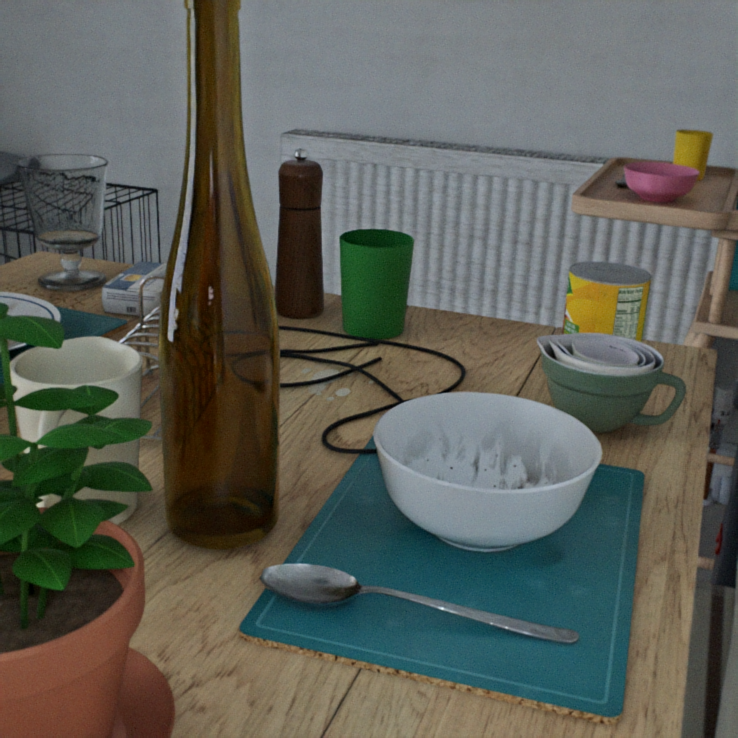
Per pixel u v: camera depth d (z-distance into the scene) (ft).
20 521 1.224
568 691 1.722
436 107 7.445
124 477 1.413
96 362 2.278
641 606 1.999
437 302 7.535
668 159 7.006
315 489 2.399
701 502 2.412
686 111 6.859
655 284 6.938
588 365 2.647
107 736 1.507
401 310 3.389
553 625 1.896
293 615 1.896
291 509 2.306
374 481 2.405
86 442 1.229
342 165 7.415
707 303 5.757
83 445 1.224
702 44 6.682
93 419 1.395
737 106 6.738
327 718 1.669
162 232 8.641
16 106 8.712
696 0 6.604
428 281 7.514
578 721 1.683
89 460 2.095
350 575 1.968
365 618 1.895
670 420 2.854
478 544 2.035
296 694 1.720
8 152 8.907
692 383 3.124
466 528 1.994
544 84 7.121
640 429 2.789
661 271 6.877
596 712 1.677
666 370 3.220
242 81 7.906
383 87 7.531
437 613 1.918
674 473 2.546
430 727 1.657
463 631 1.869
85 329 3.318
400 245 3.454
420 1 7.220
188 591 1.990
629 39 6.826
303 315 3.547
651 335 7.054
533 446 2.339
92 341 2.274
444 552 2.121
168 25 7.960
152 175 8.481
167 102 8.196
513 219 7.109
